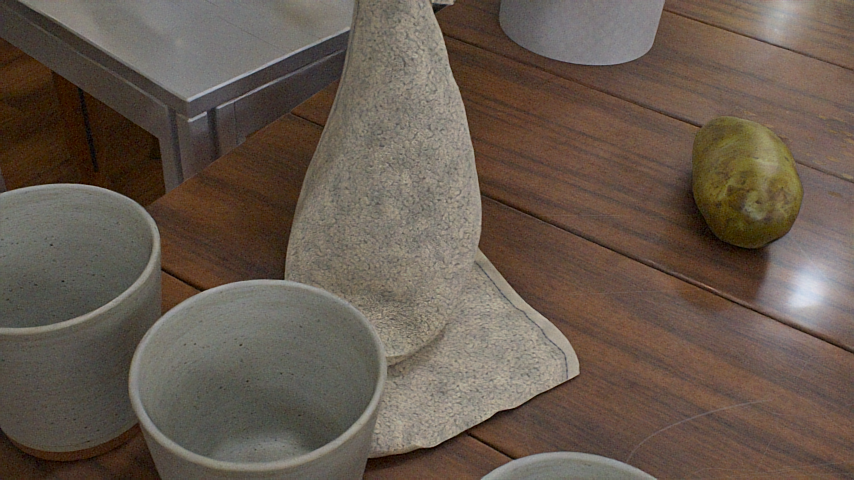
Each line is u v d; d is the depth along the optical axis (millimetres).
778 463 402
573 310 467
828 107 651
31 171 1716
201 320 331
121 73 638
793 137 615
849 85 679
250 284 335
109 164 1753
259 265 473
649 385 431
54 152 1768
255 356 352
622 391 427
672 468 395
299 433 376
